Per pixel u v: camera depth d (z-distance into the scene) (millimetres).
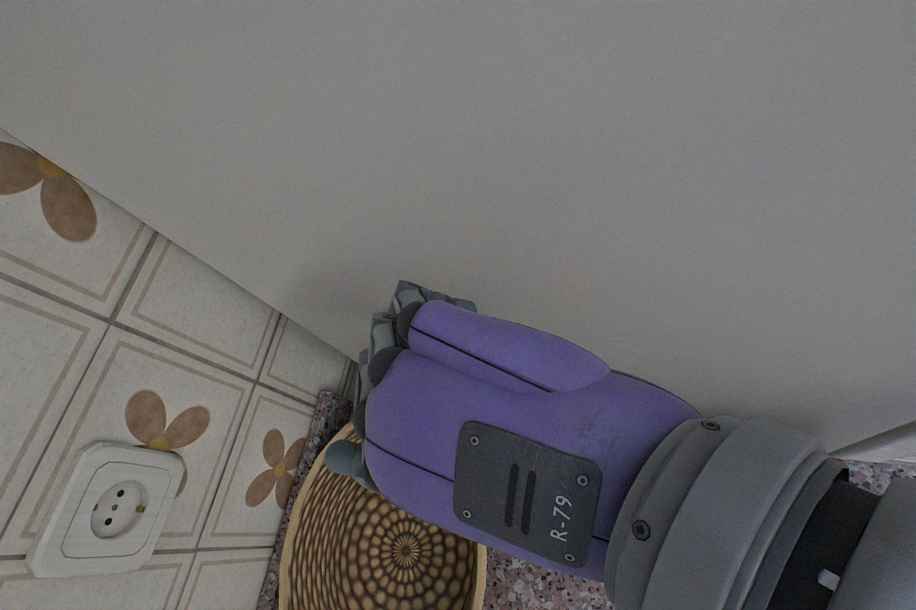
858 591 73
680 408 116
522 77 150
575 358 127
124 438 330
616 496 111
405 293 175
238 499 432
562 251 242
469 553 456
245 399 436
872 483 389
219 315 405
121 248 324
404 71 156
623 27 130
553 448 117
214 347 401
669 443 106
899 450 483
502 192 206
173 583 371
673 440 107
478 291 305
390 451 145
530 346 130
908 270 207
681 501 93
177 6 148
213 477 404
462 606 437
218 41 158
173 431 366
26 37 171
